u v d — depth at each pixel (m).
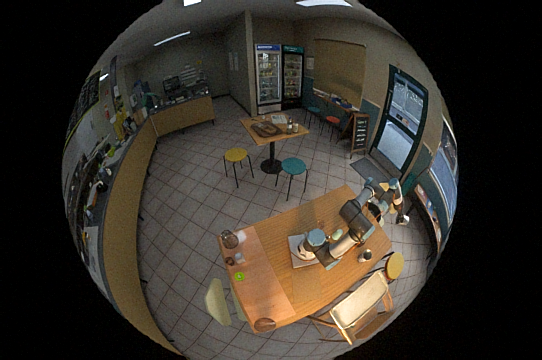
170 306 0.886
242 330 0.798
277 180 2.035
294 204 1.893
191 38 3.389
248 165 2.468
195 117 3.245
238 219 1.773
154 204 1.930
